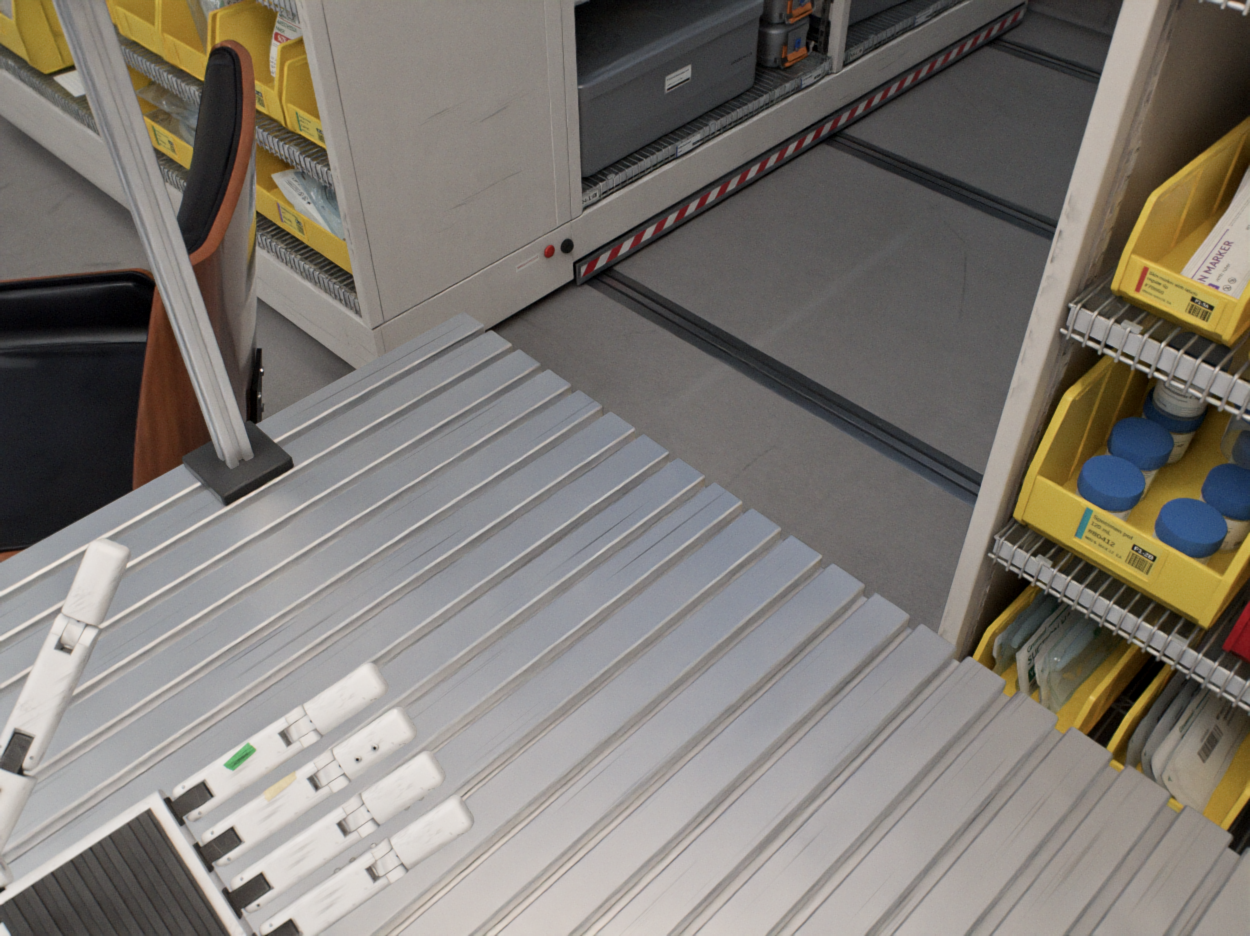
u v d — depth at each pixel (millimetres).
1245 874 643
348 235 1910
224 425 834
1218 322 940
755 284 2418
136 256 2502
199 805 426
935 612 1797
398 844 431
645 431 2096
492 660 749
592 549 817
